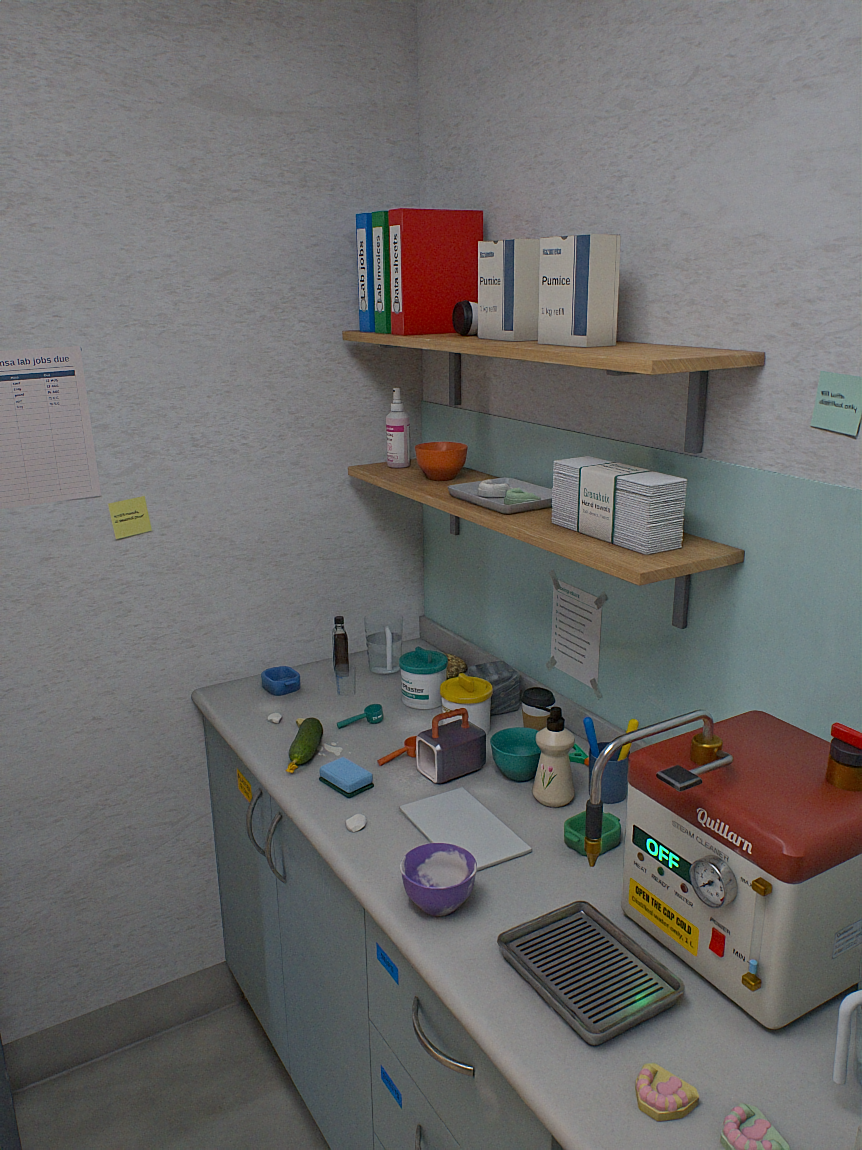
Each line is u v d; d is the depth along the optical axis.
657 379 1.566
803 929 1.099
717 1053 1.116
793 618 1.398
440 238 1.836
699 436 1.493
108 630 1.991
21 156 1.690
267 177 1.923
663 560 1.407
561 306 1.517
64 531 1.893
